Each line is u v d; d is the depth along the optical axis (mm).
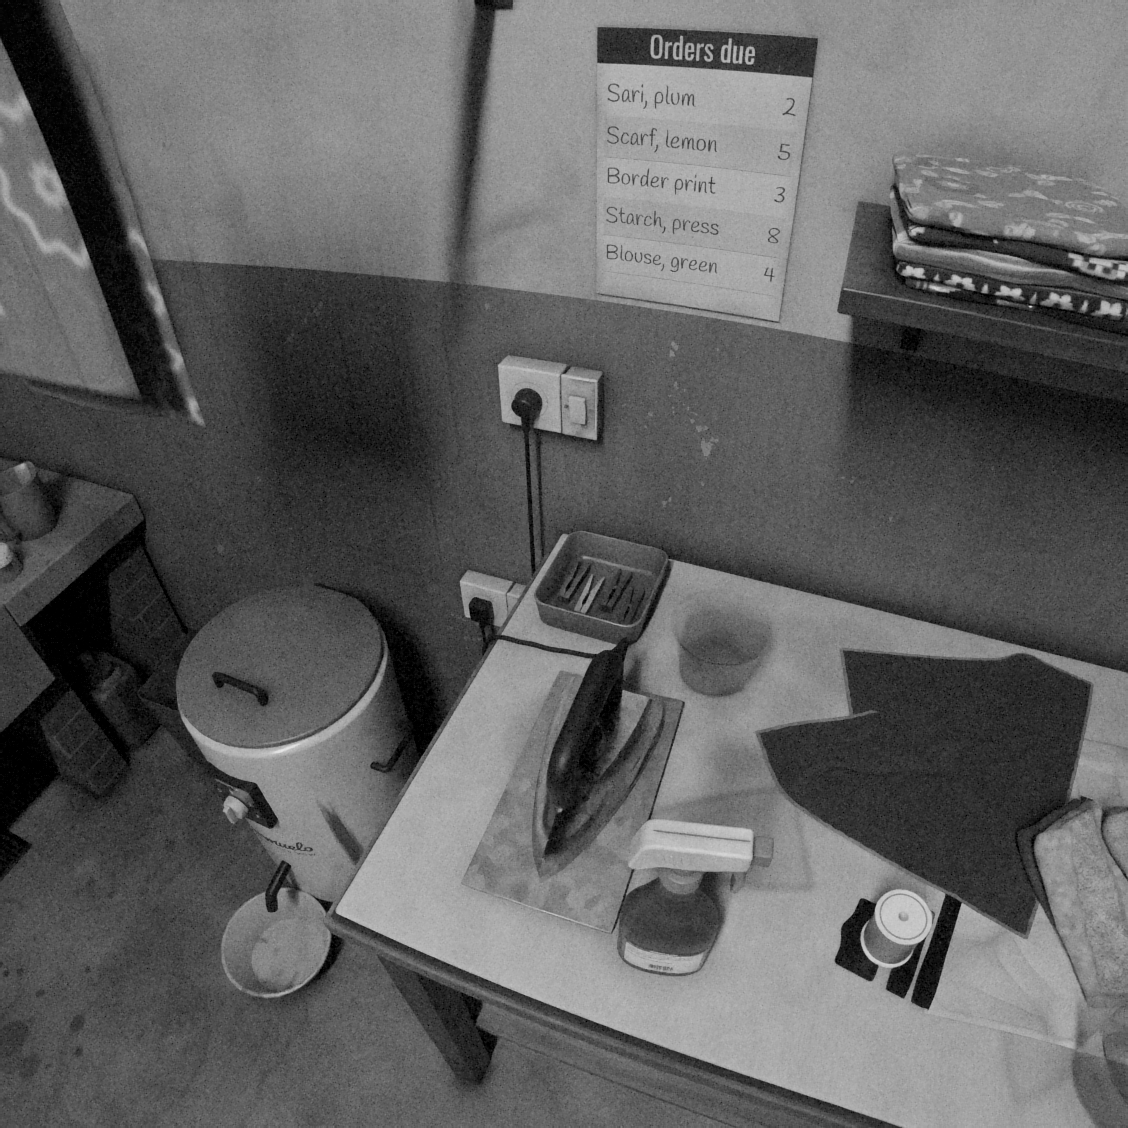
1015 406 724
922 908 585
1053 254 429
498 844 703
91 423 1379
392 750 1223
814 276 724
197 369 1157
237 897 1450
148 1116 1136
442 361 970
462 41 689
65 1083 1169
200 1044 1227
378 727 1156
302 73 767
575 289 834
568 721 654
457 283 884
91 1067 1189
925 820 717
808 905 659
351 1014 1282
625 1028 583
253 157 862
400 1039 1250
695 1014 589
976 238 443
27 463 1371
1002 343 459
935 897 655
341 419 1109
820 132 632
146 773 1672
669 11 609
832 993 596
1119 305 429
